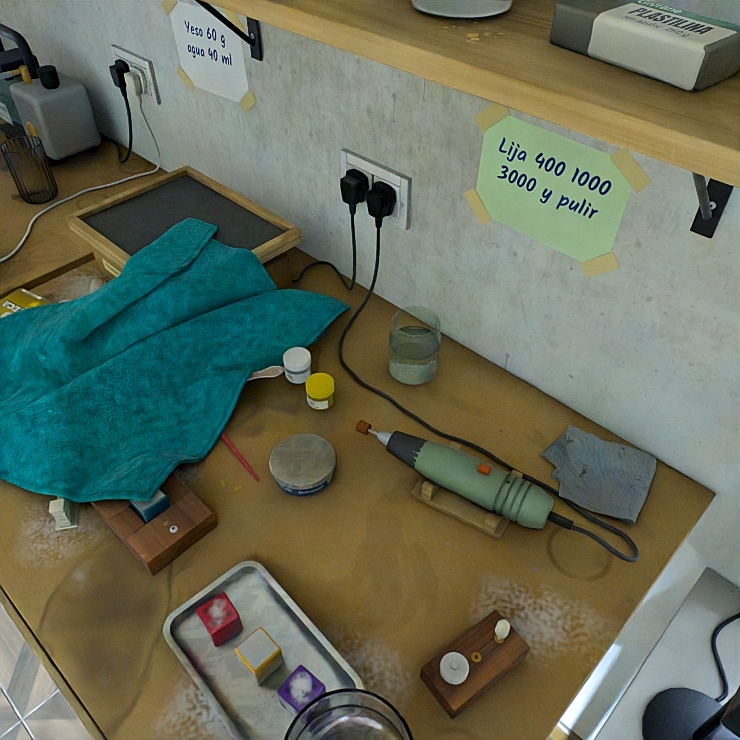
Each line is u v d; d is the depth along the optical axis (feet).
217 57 3.152
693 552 2.643
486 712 1.862
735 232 1.876
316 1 1.807
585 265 2.288
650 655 2.364
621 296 2.256
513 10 1.749
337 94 2.715
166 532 2.179
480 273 2.671
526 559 2.201
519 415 2.655
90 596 2.111
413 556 2.210
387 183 2.737
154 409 2.616
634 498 2.294
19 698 4.568
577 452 2.472
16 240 3.554
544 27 1.652
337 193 3.051
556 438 2.570
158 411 2.618
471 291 2.762
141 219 3.098
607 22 1.426
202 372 2.728
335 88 2.705
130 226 3.055
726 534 2.475
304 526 2.293
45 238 3.568
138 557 2.165
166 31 3.342
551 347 2.608
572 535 2.265
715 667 2.334
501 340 2.789
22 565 2.189
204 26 3.095
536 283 2.491
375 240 3.034
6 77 4.021
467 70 1.486
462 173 2.464
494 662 1.890
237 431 2.599
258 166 3.390
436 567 2.181
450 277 2.808
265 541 2.251
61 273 3.405
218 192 3.271
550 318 2.533
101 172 4.086
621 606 2.084
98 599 2.104
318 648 1.971
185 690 1.906
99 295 2.664
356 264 3.234
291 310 2.867
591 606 2.084
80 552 2.223
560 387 2.687
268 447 2.541
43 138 3.933
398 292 3.115
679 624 2.445
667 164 1.912
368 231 3.036
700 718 2.182
